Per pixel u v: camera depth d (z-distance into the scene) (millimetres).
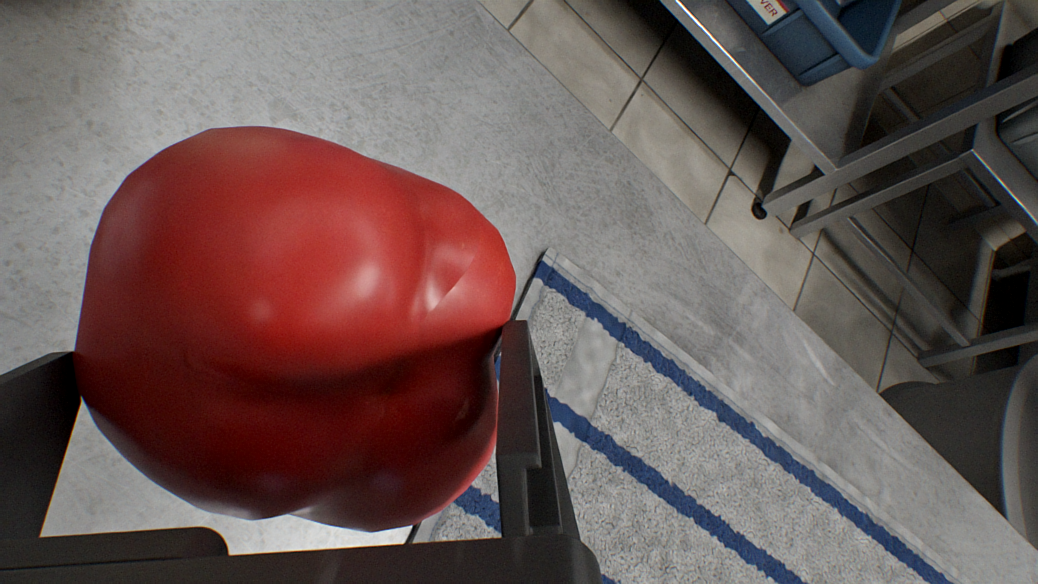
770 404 514
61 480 306
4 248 319
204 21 392
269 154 147
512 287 163
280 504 144
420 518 163
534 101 487
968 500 589
